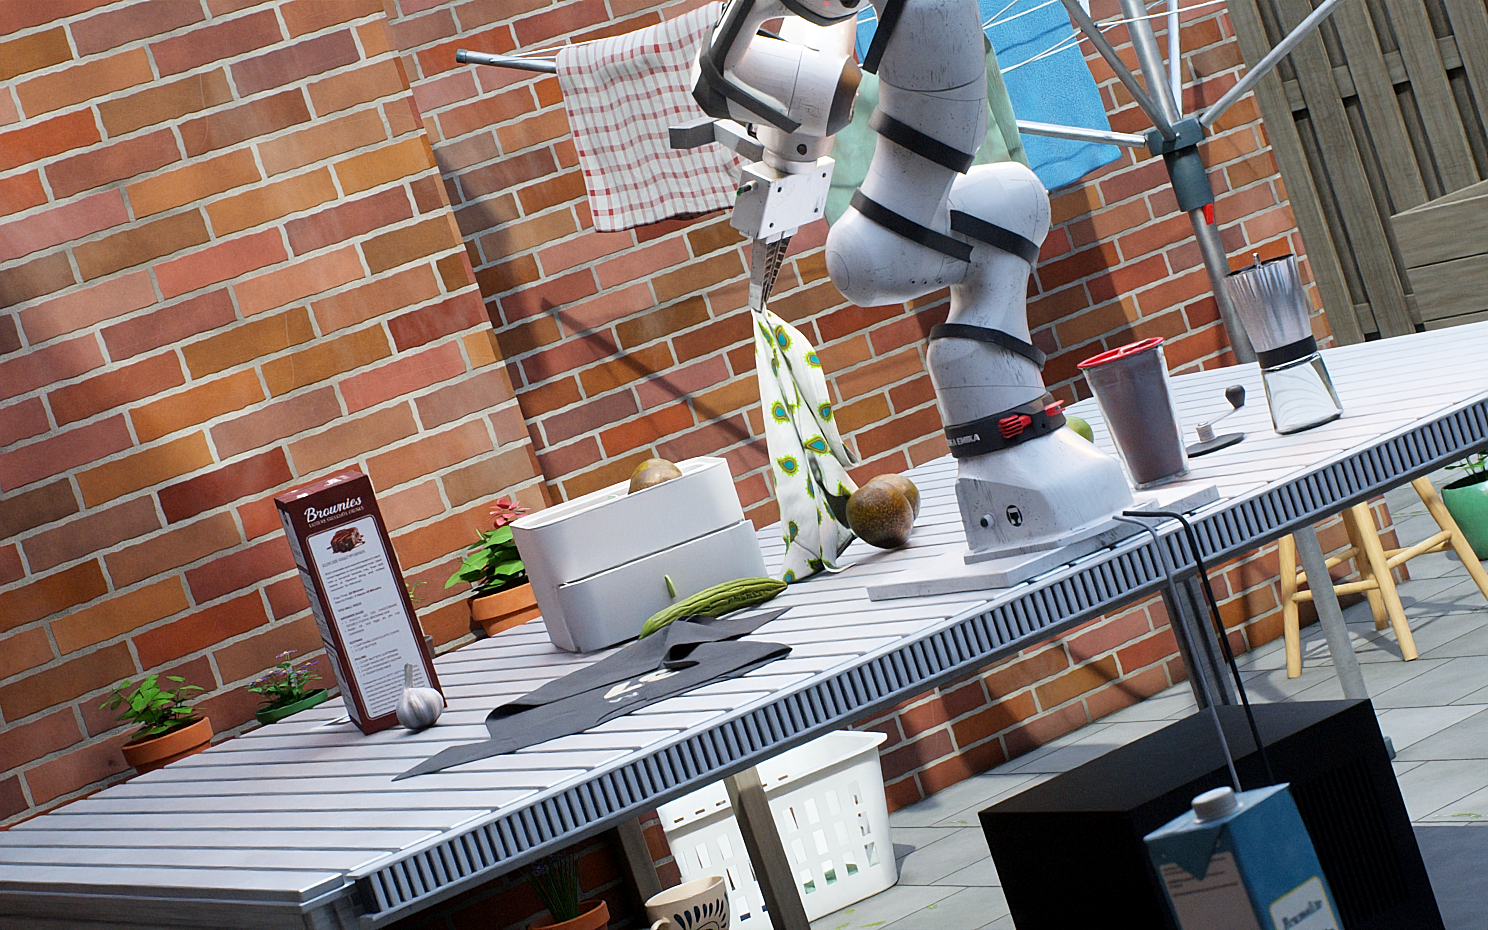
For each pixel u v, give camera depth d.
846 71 4.318
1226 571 8.366
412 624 4.479
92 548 5.678
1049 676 8.123
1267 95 11.730
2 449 5.626
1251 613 8.388
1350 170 11.523
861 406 7.961
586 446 7.648
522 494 6.022
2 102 5.672
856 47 7.477
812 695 3.763
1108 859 4.566
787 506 4.552
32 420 5.651
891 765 7.919
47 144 5.700
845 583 4.398
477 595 5.889
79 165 5.721
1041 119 7.632
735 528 4.546
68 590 5.655
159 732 5.508
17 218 5.668
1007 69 7.112
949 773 7.984
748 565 4.551
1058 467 4.007
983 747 8.029
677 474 4.603
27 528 5.633
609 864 6.038
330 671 5.842
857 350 7.968
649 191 6.714
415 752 4.193
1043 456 4.021
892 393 8.000
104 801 4.688
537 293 7.626
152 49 5.792
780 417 4.542
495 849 3.593
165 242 5.775
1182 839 2.380
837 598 4.293
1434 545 7.851
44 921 4.220
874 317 7.995
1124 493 4.019
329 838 3.783
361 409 5.904
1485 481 8.473
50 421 5.664
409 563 5.920
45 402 5.663
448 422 5.972
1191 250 8.397
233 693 5.764
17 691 5.604
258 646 5.790
